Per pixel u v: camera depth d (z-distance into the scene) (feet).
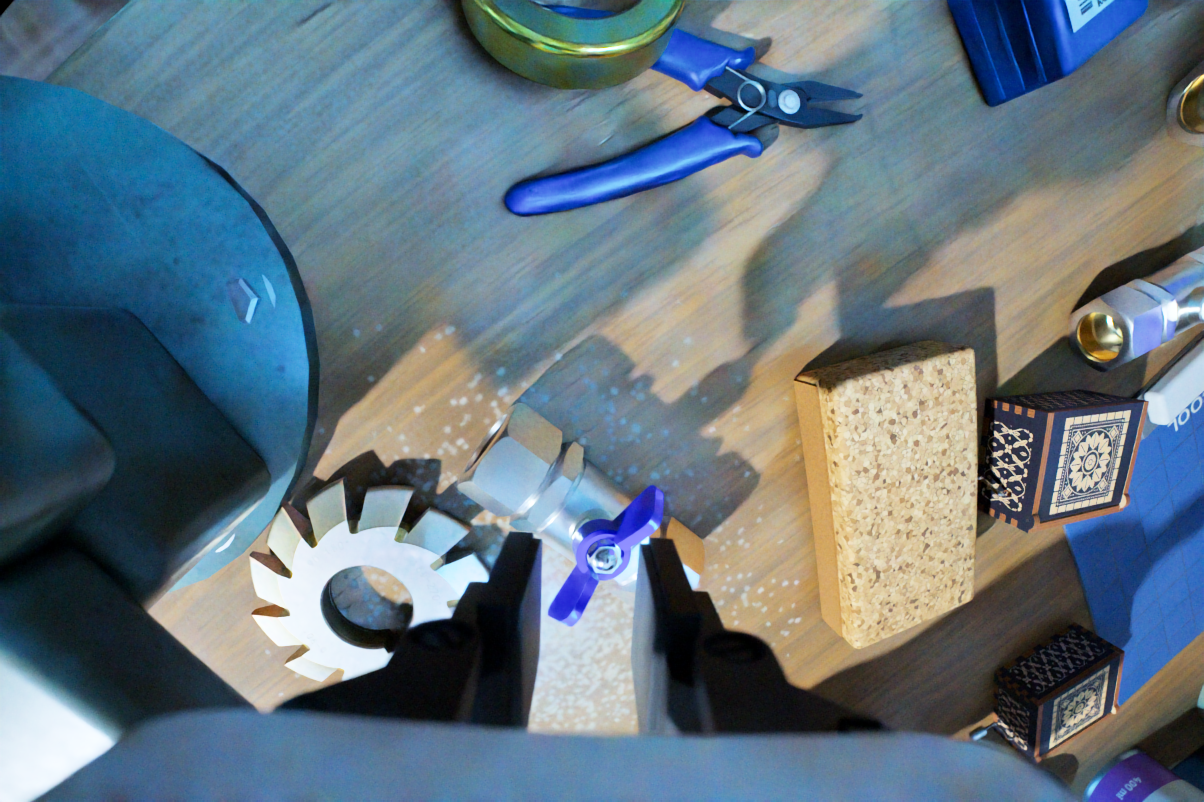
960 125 0.581
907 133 0.574
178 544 0.334
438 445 0.607
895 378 0.580
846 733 0.226
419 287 0.545
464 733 0.165
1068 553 0.871
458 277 0.550
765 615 0.774
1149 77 0.600
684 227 0.574
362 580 0.644
